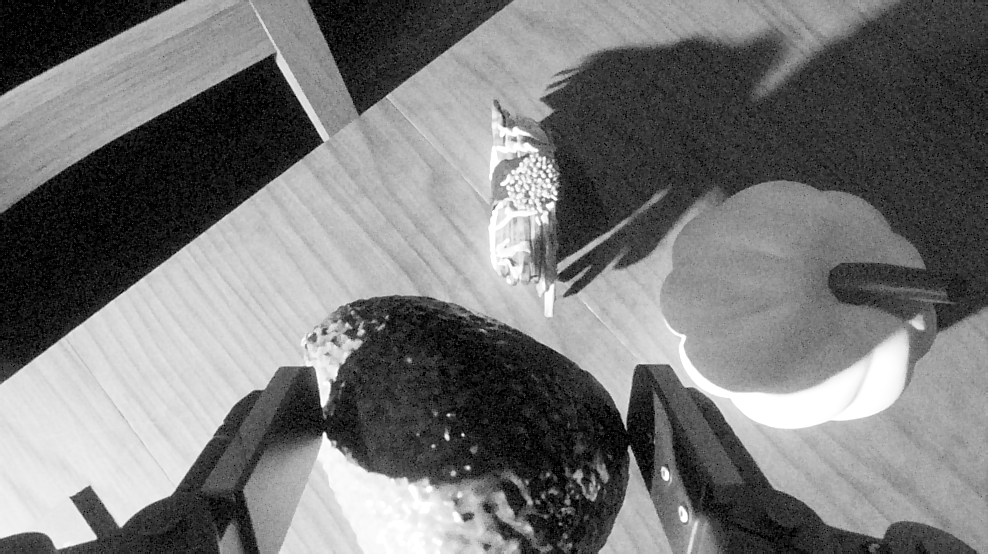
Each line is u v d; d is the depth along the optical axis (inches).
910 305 6.17
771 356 6.28
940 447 8.14
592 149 9.18
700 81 9.60
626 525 7.68
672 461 3.62
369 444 4.12
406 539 3.80
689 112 9.43
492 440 3.74
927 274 5.24
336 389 4.70
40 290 37.77
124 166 40.37
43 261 38.30
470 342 4.43
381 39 44.08
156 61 12.17
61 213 39.25
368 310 5.18
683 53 9.74
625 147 9.21
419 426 3.93
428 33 44.40
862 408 6.55
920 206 9.15
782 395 6.51
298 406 4.00
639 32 9.82
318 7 44.61
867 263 5.94
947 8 10.24
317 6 44.63
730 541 2.70
